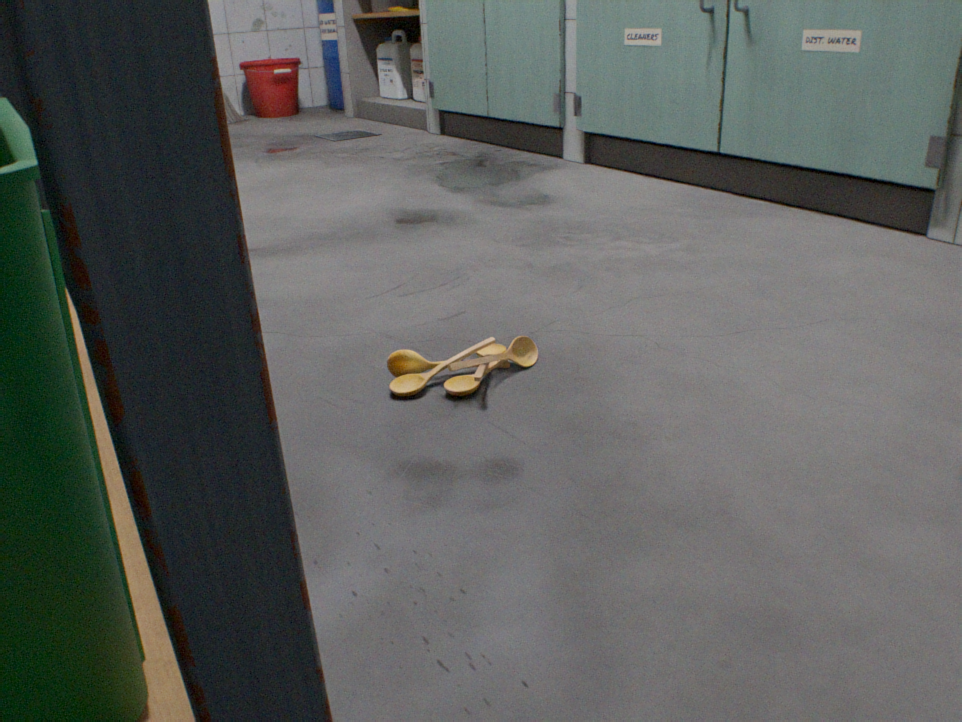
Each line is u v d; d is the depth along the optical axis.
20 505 0.245
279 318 1.202
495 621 0.587
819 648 0.543
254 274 1.416
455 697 0.522
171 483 0.193
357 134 2.997
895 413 0.844
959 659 0.524
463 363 0.915
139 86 0.159
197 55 0.163
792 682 0.517
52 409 0.241
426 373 0.962
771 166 1.720
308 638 0.234
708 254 1.402
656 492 0.731
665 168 1.998
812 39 1.506
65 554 0.260
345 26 3.344
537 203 1.819
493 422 0.870
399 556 0.663
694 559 0.640
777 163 1.724
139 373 0.179
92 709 0.289
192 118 0.167
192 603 0.208
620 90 2.002
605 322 1.125
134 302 0.173
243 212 1.882
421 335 1.112
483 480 0.764
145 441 0.185
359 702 0.521
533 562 0.648
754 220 1.603
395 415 0.896
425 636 0.576
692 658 0.543
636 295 1.222
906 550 0.634
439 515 0.715
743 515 0.691
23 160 0.223
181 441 0.190
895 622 0.561
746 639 0.556
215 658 0.218
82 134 0.156
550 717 0.503
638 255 1.414
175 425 0.188
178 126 0.166
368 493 0.752
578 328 1.109
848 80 1.467
